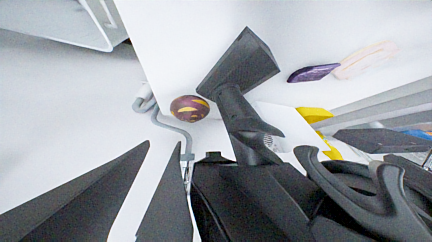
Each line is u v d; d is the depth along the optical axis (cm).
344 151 53.5
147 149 9.2
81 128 24.8
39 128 22.4
